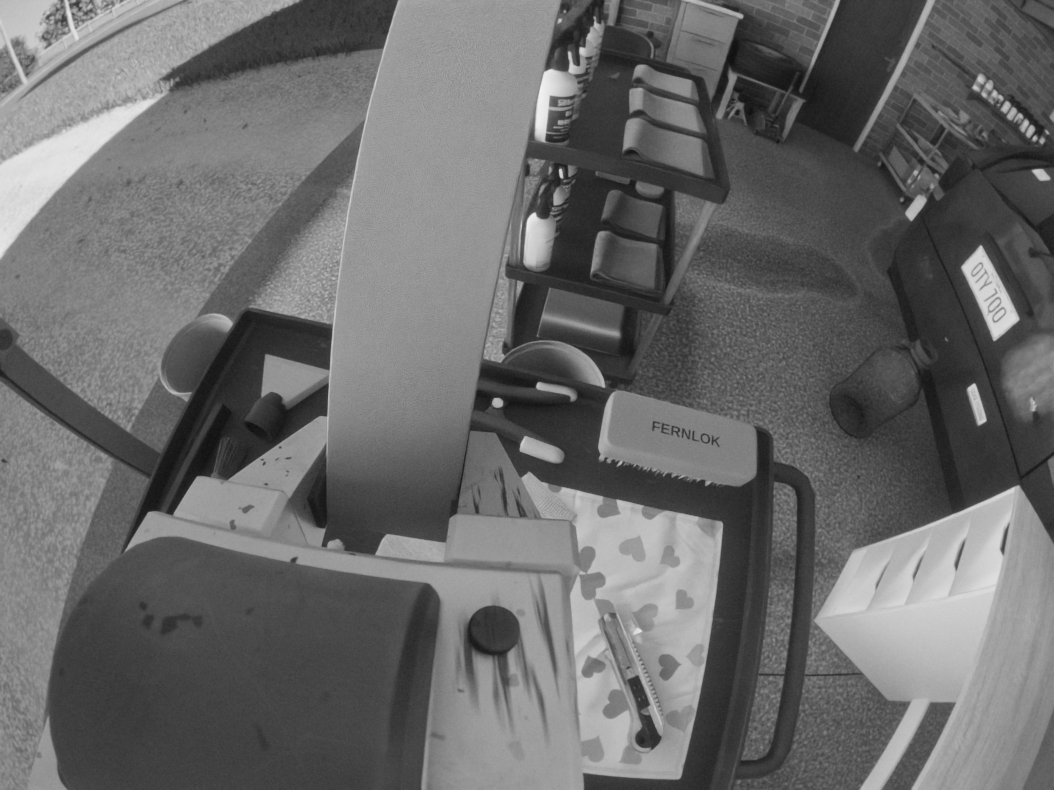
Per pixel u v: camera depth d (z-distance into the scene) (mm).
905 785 785
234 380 506
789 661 362
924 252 1331
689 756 331
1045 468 659
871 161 2982
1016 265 800
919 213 1424
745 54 2329
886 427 1542
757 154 2571
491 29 56
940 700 747
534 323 1504
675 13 2544
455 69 59
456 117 62
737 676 372
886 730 927
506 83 60
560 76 660
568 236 1198
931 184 2390
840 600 1109
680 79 1065
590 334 1449
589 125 860
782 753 303
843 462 1451
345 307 72
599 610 400
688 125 896
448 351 76
